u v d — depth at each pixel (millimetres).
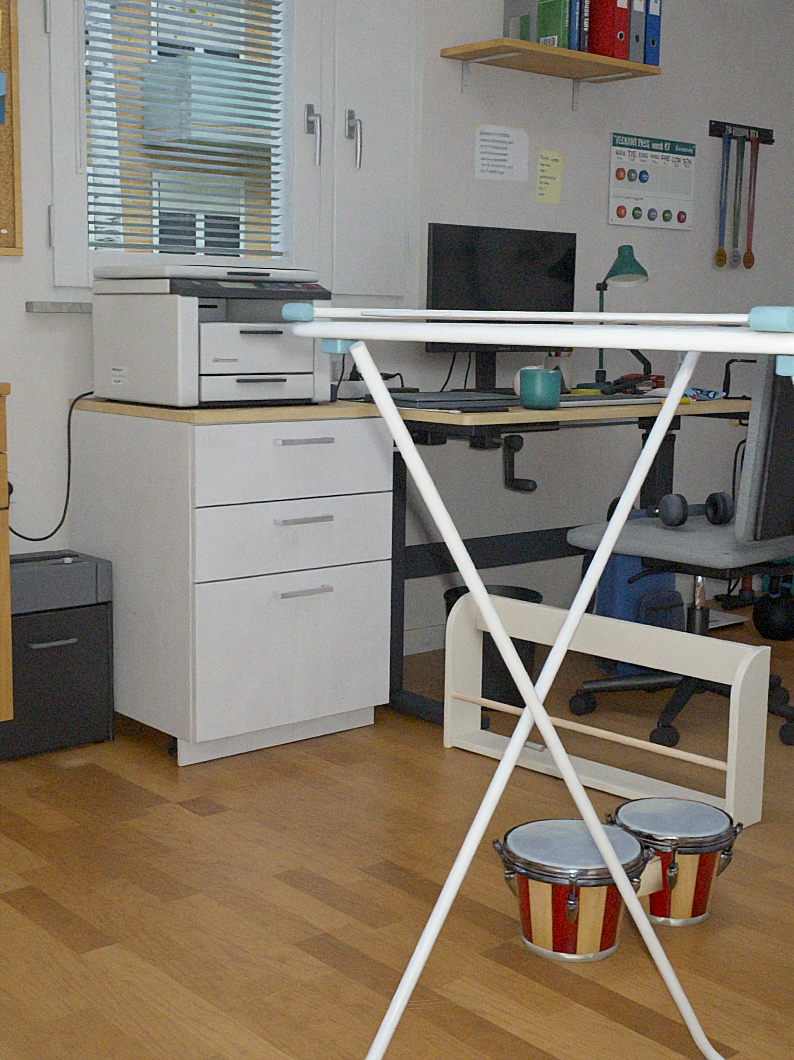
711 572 3239
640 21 3976
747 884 2423
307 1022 1926
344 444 3101
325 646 3135
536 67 3980
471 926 2237
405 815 2729
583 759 3014
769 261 4895
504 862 2141
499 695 3447
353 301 3792
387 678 3264
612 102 4298
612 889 2103
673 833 2209
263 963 2098
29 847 2536
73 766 2990
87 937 2176
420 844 2580
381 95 3752
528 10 3832
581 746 3188
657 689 3640
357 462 3130
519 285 3854
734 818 2657
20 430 3191
